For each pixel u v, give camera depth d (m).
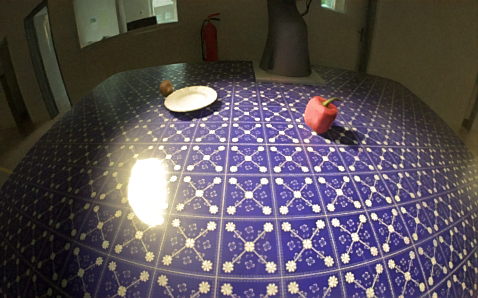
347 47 1.973
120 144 0.415
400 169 0.311
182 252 0.228
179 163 0.360
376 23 1.564
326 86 0.659
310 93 0.600
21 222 0.215
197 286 0.194
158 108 0.546
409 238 0.194
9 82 2.619
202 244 0.237
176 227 0.257
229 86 0.648
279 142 0.399
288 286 0.188
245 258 0.221
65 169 0.348
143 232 0.247
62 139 0.453
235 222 0.262
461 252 0.121
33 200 0.266
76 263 0.192
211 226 0.258
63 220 0.244
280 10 0.602
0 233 0.172
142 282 0.191
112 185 0.316
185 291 0.188
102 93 0.723
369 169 0.322
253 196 0.296
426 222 0.202
